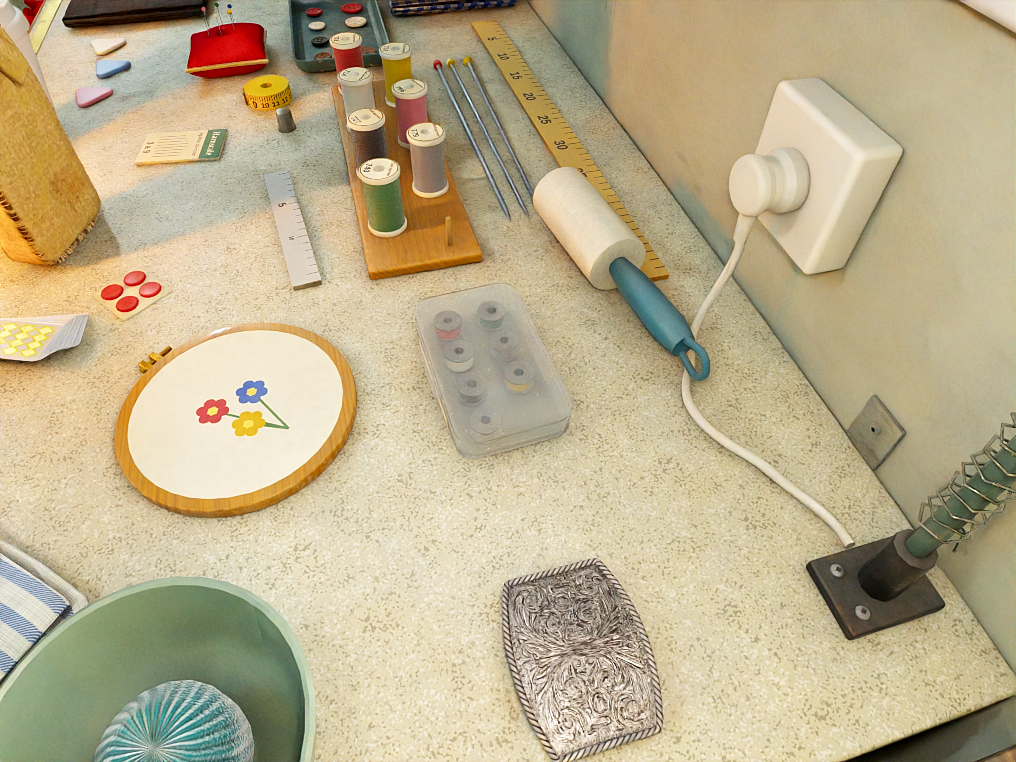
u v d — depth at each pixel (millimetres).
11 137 440
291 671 282
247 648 300
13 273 503
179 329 467
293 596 344
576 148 619
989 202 292
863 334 389
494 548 364
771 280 470
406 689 315
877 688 318
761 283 482
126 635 285
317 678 318
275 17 821
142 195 571
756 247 479
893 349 368
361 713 308
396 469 395
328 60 707
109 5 802
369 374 443
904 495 382
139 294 488
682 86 533
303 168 600
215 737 254
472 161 611
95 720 282
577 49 736
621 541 367
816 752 299
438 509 378
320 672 319
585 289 500
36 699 259
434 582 350
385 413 422
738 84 459
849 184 338
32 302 483
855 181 337
